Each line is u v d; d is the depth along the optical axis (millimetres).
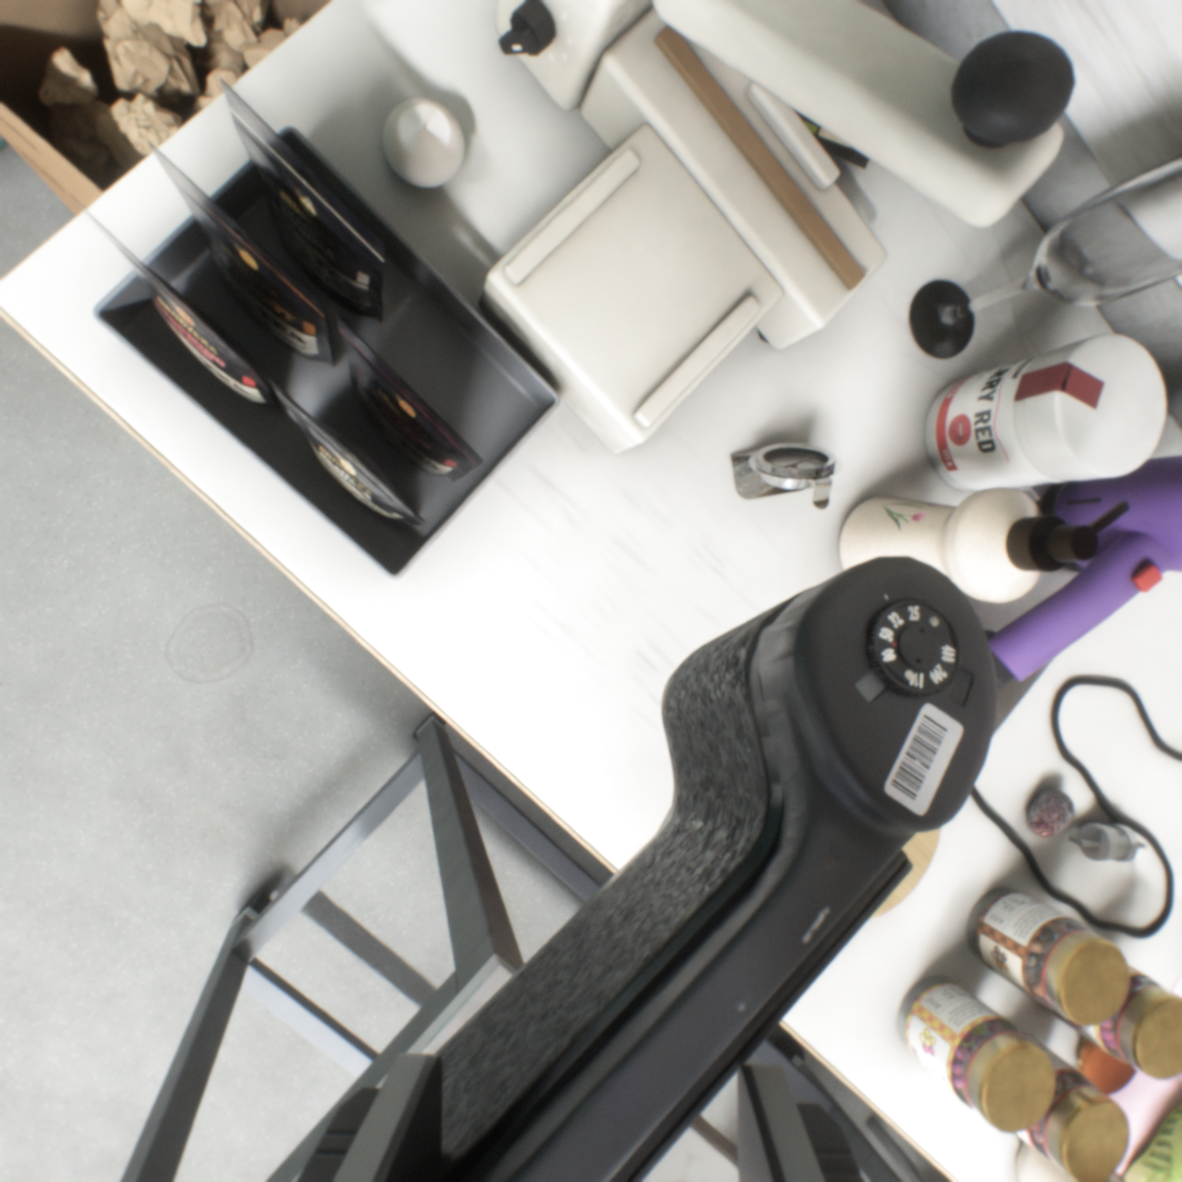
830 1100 1380
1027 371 481
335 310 450
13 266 1175
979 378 527
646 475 509
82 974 1243
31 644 1204
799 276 459
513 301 421
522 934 1431
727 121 436
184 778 1269
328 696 1323
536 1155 107
